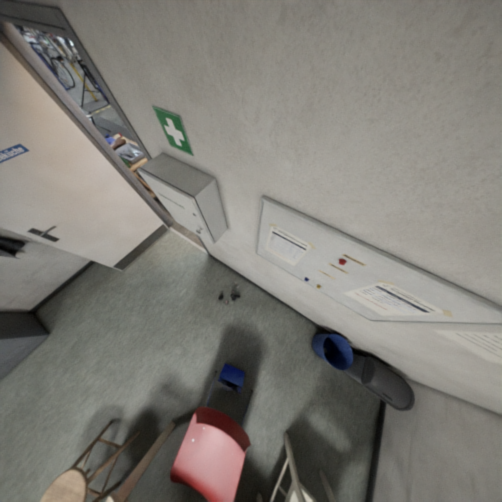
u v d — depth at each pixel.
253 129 0.409
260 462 1.345
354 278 0.648
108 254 1.873
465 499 0.868
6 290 1.619
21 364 1.665
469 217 0.300
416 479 1.070
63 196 1.291
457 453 0.972
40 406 1.508
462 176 0.264
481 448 0.905
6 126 0.932
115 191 1.591
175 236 2.459
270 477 1.306
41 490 1.268
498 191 0.254
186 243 2.398
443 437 1.057
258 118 0.380
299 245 0.689
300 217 0.540
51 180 1.191
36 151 1.066
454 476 0.939
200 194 0.643
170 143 0.666
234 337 1.795
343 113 0.287
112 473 1.312
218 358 1.699
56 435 1.416
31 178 1.107
